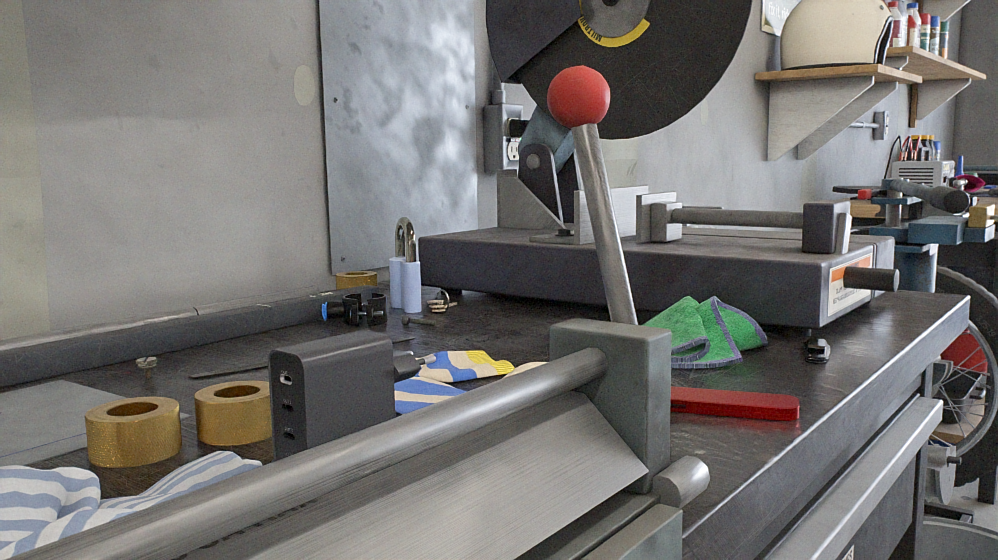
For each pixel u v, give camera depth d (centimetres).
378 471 26.3
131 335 74.6
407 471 28.4
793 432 53.2
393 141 119.4
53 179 83.4
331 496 26.4
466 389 64.1
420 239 105.8
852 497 69.2
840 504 67.9
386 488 27.4
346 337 43.3
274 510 22.8
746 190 227.7
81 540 19.0
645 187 105.1
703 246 90.5
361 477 25.6
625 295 39.0
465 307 98.3
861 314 90.5
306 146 108.1
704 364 68.9
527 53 112.5
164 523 20.3
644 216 93.1
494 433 32.2
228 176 99.3
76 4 83.9
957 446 228.2
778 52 238.5
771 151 235.9
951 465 179.6
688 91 101.5
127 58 88.4
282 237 106.2
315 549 24.4
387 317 90.5
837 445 59.3
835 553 63.5
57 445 52.7
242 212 101.2
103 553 19.1
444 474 29.2
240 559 22.9
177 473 44.4
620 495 36.5
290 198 106.7
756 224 88.3
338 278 106.4
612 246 38.9
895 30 283.4
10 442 53.4
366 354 42.3
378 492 27.1
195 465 44.3
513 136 134.8
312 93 108.1
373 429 26.3
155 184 92.1
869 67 207.3
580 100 38.0
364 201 115.9
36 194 82.3
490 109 134.8
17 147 80.5
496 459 31.2
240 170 100.5
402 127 120.6
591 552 31.4
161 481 44.6
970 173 353.4
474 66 132.2
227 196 99.4
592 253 90.7
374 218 117.6
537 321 89.5
